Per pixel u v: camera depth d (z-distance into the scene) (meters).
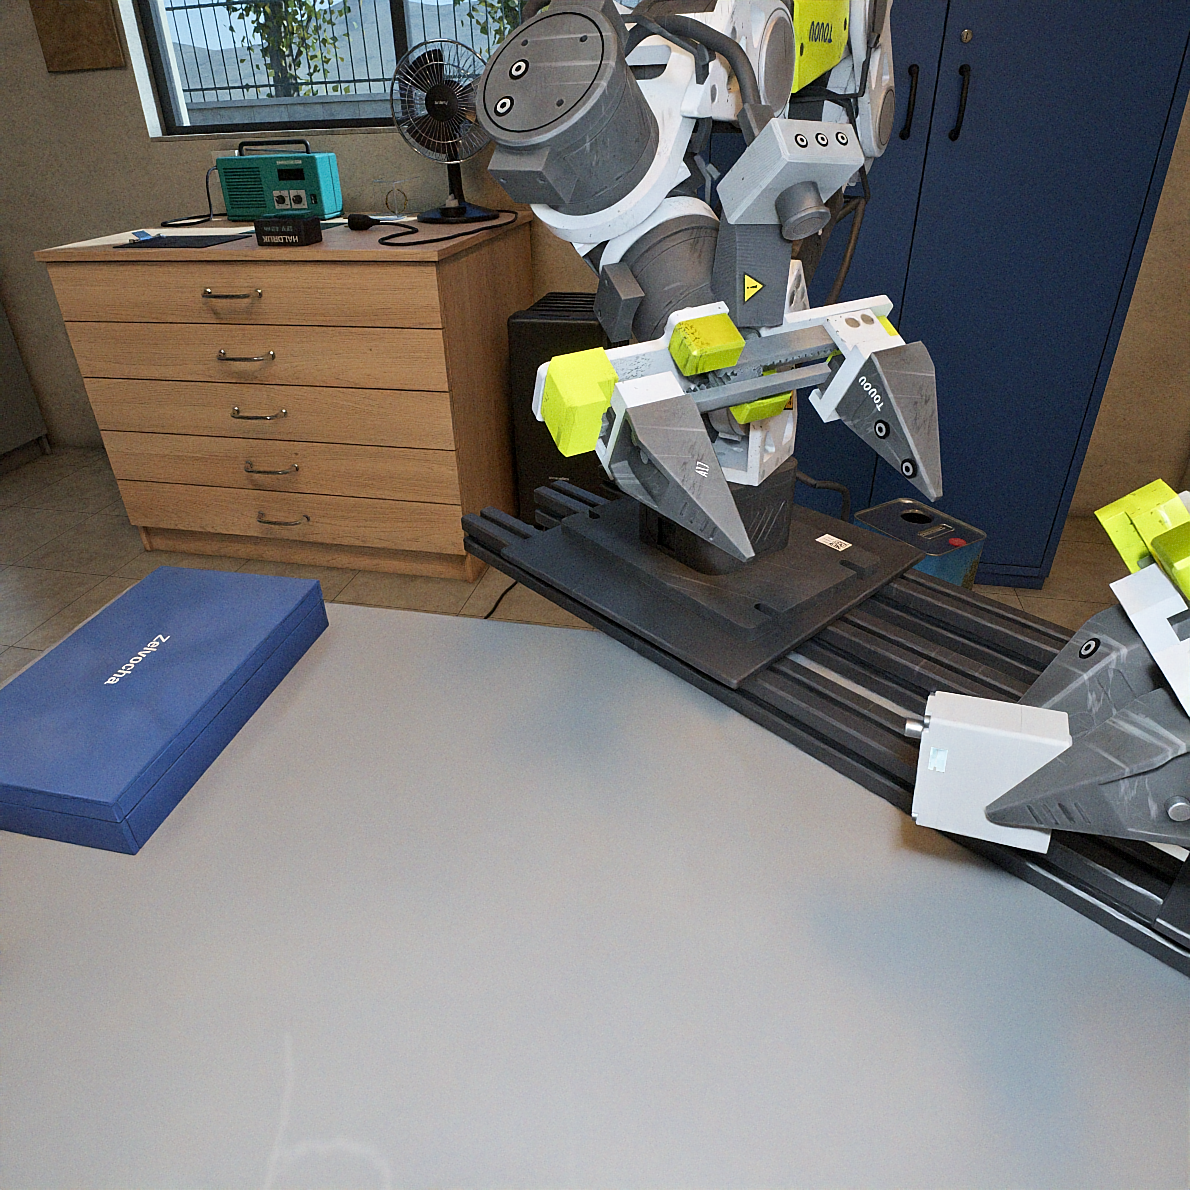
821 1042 0.293
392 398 1.800
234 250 1.687
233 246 1.732
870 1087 0.278
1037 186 1.533
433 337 1.706
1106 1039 0.290
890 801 0.392
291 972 0.321
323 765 0.425
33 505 2.506
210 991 0.314
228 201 2.128
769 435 0.468
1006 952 0.322
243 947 0.331
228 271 1.727
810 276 0.478
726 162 1.631
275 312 1.753
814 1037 0.295
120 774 0.369
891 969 0.318
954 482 1.866
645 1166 0.259
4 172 2.464
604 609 0.486
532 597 1.974
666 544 0.525
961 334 1.701
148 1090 0.280
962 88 1.448
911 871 0.359
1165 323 2.008
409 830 0.385
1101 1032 0.292
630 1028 0.299
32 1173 0.256
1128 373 2.087
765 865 0.364
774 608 0.465
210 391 1.891
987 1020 0.298
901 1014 0.301
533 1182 0.255
